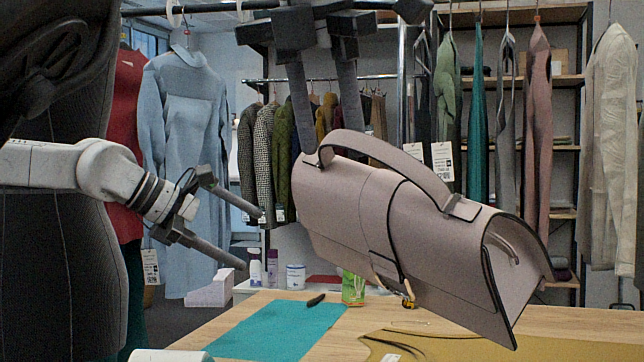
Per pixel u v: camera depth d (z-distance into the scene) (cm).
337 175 63.7
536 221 153.5
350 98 57.5
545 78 148.2
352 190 62.3
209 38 920.7
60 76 25.6
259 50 380.3
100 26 25.8
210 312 480.4
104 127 124.1
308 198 67.4
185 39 900.0
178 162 179.1
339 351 105.8
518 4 352.2
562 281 320.8
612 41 147.3
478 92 152.8
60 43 22.4
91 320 118.5
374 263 65.6
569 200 352.6
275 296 144.8
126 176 94.2
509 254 55.9
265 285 360.3
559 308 133.3
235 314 129.3
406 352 104.6
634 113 141.3
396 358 101.4
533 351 104.1
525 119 164.0
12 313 116.0
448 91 153.7
